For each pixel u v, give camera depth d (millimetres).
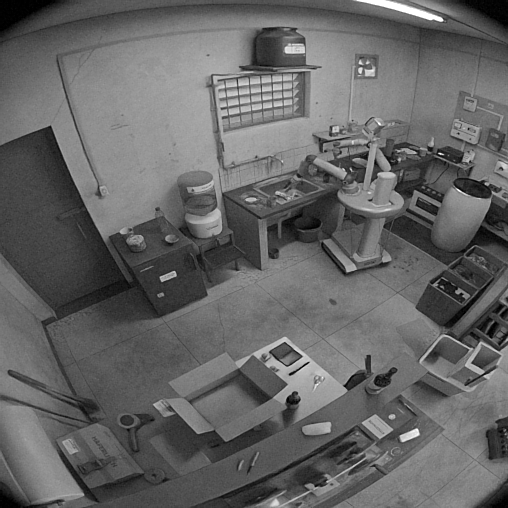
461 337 2493
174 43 1659
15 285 2329
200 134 2393
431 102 3228
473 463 1616
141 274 2381
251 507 865
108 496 1065
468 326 2314
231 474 970
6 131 1500
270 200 2684
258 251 3089
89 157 2008
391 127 3246
